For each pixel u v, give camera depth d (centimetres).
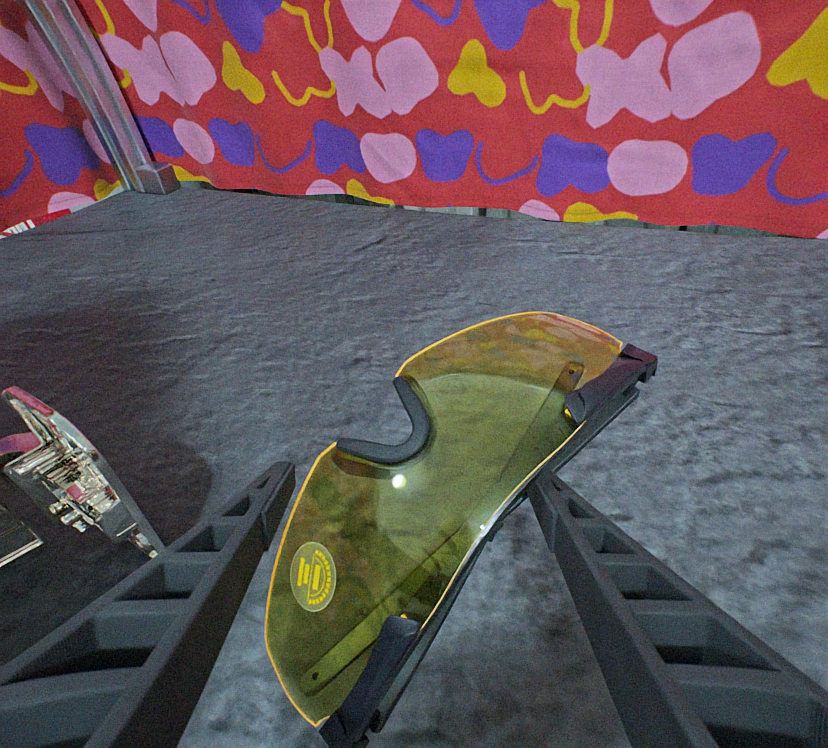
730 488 25.6
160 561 9.8
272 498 12.5
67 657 8.1
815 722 7.4
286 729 19.0
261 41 50.7
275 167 58.2
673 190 45.9
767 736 7.6
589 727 18.5
